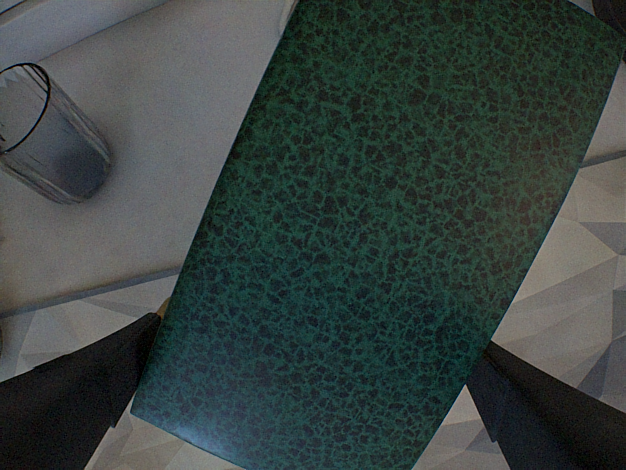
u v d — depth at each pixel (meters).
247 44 0.366
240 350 0.118
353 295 0.114
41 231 0.335
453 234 0.110
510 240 0.109
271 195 0.112
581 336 0.281
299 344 0.117
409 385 0.117
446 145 0.107
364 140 0.108
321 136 0.109
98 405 0.100
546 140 0.105
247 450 0.123
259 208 0.112
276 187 0.111
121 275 0.320
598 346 0.278
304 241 0.113
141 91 0.362
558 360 0.278
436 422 0.119
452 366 0.115
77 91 0.369
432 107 0.106
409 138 0.107
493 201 0.108
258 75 0.357
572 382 0.273
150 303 0.310
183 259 0.320
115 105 0.361
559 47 0.101
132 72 0.369
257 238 0.114
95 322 0.309
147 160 0.344
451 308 0.113
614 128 0.322
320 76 0.106
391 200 0.110
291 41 0.106
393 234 0.111
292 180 0.110
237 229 0.114
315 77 0.106
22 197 0.345
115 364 0.109
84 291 0.316
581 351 0.278
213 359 0.119
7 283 0.325
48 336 0.309
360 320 0.115
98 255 0.326
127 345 0.118
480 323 0.113
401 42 0.104
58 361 0.099
